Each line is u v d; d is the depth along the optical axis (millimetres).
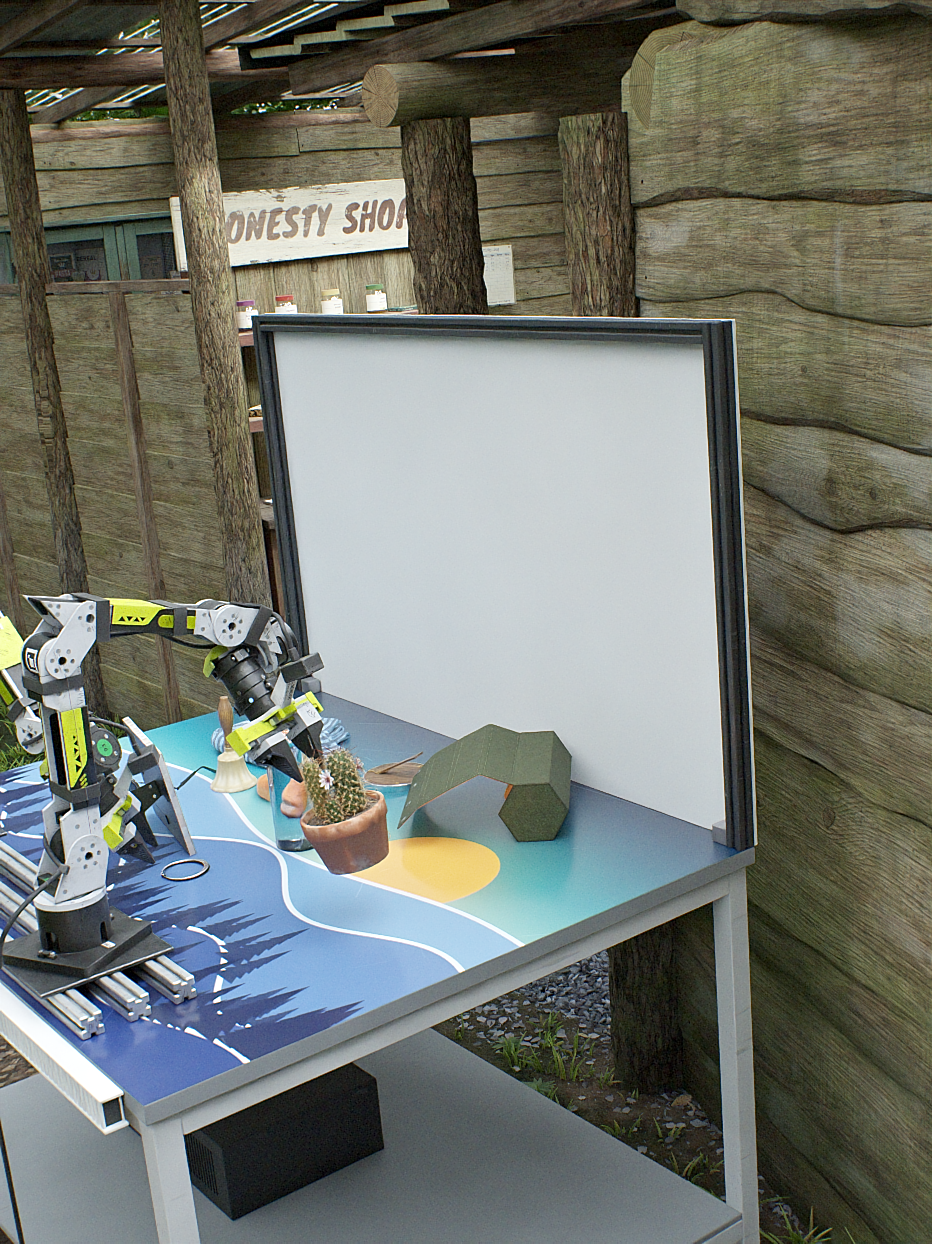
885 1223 2531
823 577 2416
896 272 2095
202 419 4850
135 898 2371
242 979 2092
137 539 5414
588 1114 3228
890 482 2195
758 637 2665
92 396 5427
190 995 2048
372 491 2984
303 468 3165
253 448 5163
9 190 5454
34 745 2365
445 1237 2510
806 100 2245
